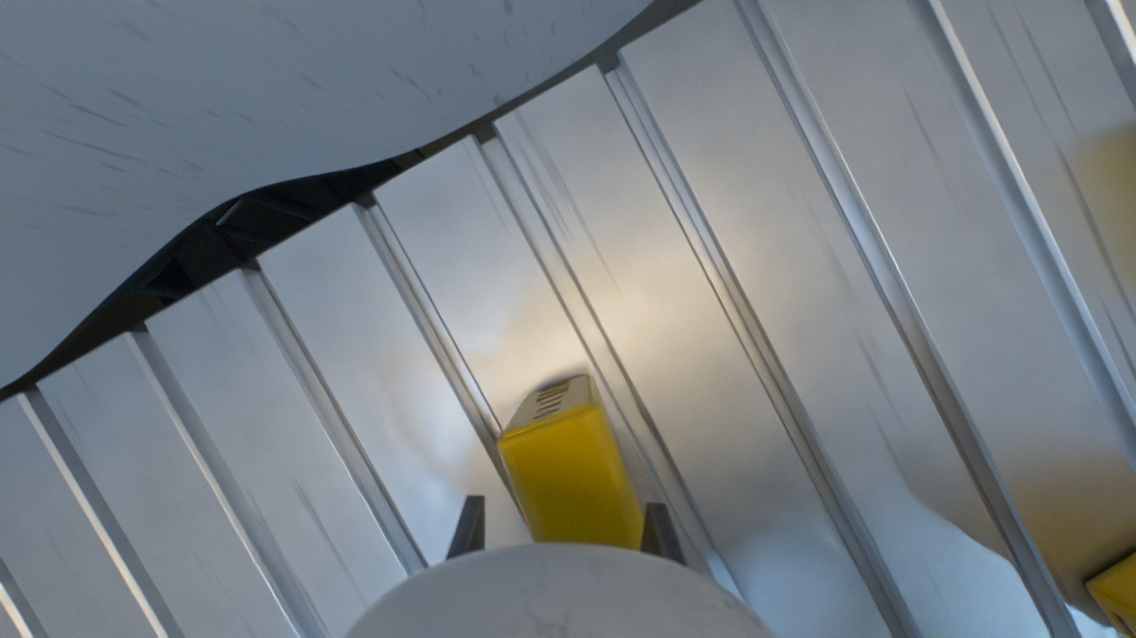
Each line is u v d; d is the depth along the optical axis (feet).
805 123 0.537
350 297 0.546
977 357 0.523
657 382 0.539
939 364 0.529
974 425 0.529
